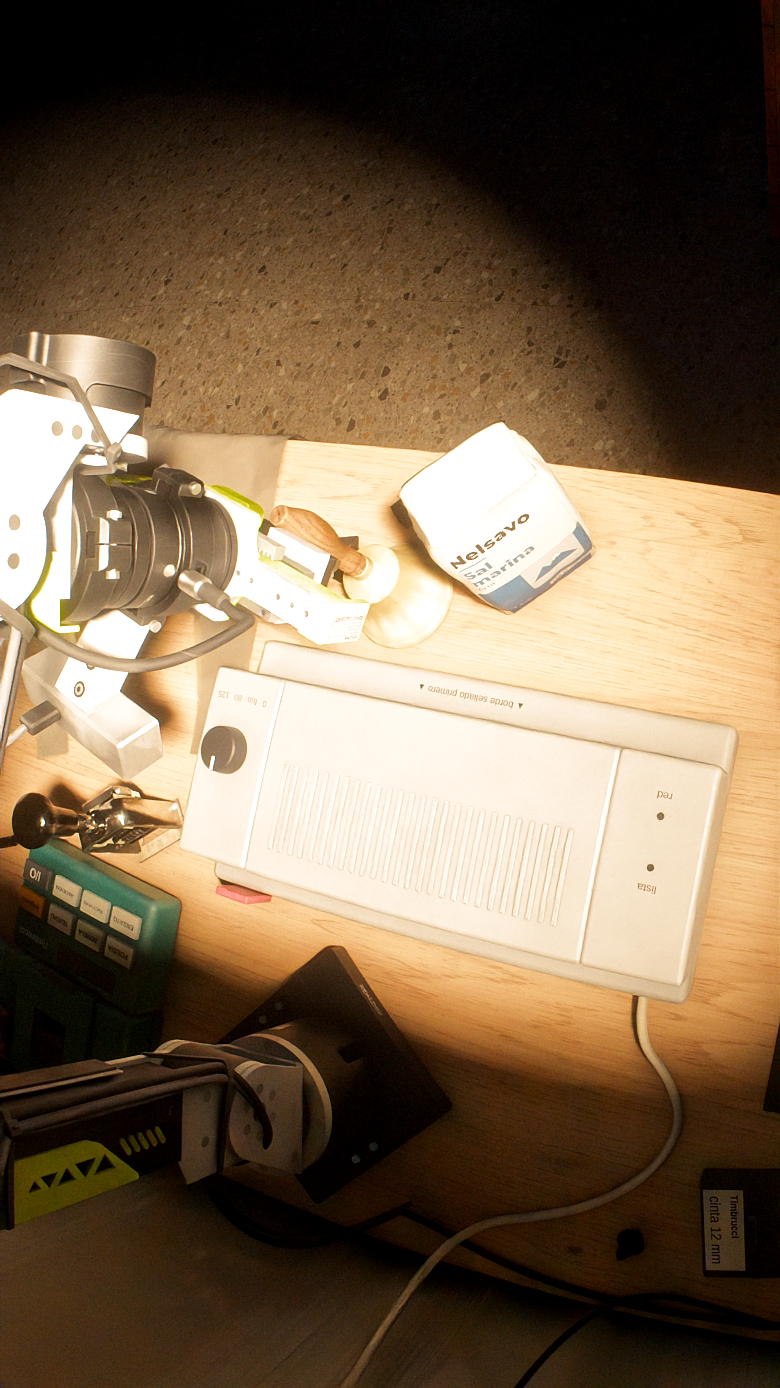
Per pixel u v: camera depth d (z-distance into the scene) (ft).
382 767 1.486
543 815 1.466
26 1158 0.671
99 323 4.832
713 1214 1.492
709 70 5.027
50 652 1.011
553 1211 1.546
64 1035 1.463
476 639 1.780
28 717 0.940
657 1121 1.597
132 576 0.916
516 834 1.456
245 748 1.488
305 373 4.640
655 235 4.738
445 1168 1.580
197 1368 0.967
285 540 1.220
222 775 1.489
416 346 4.640
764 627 1.771
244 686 1.520
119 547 0.845
